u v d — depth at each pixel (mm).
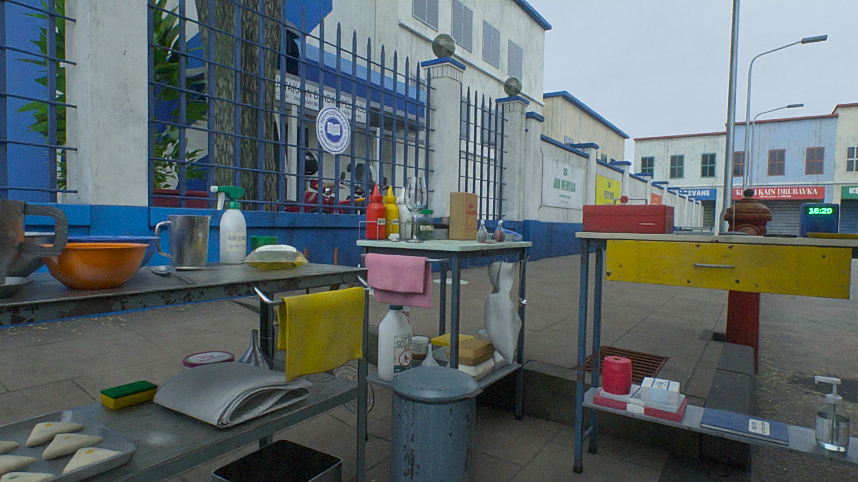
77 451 829
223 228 1291
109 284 805
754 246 1316
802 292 1260
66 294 742
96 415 1032
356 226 4283
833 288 1225
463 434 1338
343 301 1104
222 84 5477
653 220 1485
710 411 1521
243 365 1213
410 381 1364
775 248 1290
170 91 3600
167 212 2914
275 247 1179
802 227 1391
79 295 735
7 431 917
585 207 1599
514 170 7069
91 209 2603
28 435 925
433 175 5580
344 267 1269
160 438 930
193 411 1001
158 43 3761
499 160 7198
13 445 856
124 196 2737
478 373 1790
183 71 3153
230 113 5506
